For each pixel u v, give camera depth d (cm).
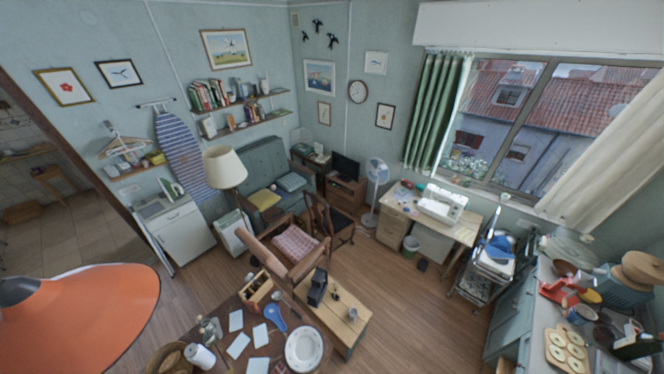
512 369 147.7
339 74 252.6
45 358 42.5
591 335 120.6
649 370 108.2
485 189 211.8
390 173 272.7
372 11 196.8
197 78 216.4
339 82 258.0
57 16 143.0
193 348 107.4
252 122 265.7
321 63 261.2
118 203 207.8
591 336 120.3
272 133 314.9
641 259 121.0
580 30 118.0
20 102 144.9
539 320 126.9
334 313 171.2
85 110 168.8
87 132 174.4
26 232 301.4
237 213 249.6
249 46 241.6
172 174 235.0
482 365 178.3
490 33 141.5
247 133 283.9
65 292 47.7
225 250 272.4
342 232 242.3
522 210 190.4
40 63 145.3
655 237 147.5
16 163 309.0
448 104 185.1
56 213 331.3
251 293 150.9
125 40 169.8
